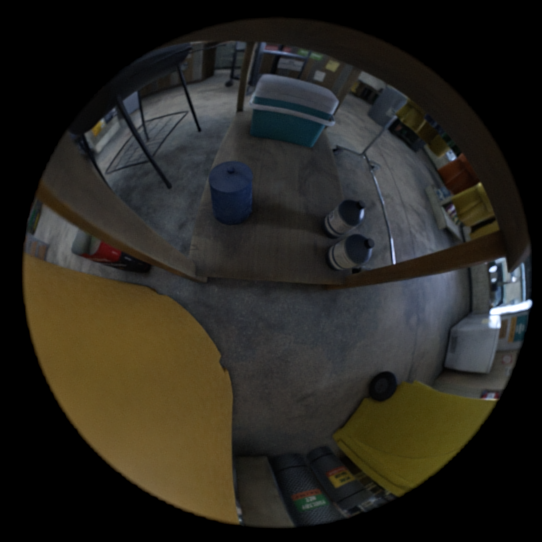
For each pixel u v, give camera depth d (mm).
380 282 420
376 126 1466
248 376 624
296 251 571
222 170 361
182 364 295
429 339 942
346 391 705
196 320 619
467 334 758
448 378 785
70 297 90
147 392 137
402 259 950
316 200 630
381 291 852
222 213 468
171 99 794
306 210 610
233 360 624
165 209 656
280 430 590
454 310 1176
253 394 611
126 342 174
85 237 286
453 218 1201
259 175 594
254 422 577
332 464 402
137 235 163
